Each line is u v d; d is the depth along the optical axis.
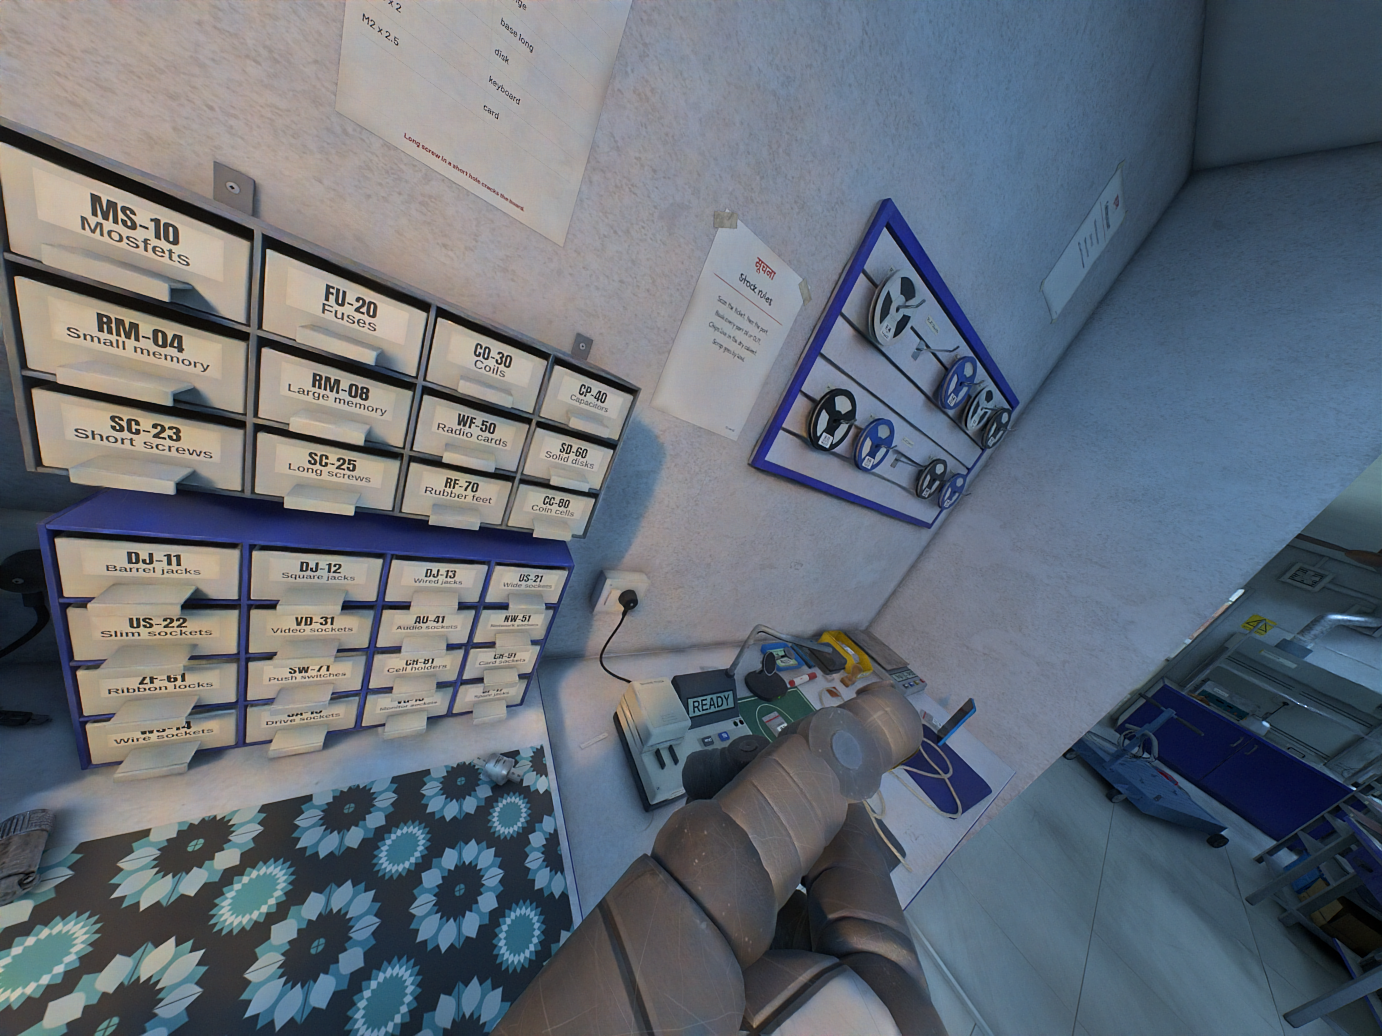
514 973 0.332
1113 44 0.670
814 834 0.062
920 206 0.641
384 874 0.354
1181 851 2.398
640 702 0.617
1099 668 1.016
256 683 0.362
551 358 0.346
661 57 0.390
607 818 0.530
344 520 0.374
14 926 0.256
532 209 0.401
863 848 0.069
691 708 0.689
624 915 0.050
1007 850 1.791
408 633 0.413
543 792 0.474
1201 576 0.906
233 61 0.276
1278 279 0.883
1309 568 3.465
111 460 0.243
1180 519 0.946
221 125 0.287
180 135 0.281
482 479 0.371
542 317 0.455
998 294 0.870
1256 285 0.908
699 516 0.754
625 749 0.624
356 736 0.446
